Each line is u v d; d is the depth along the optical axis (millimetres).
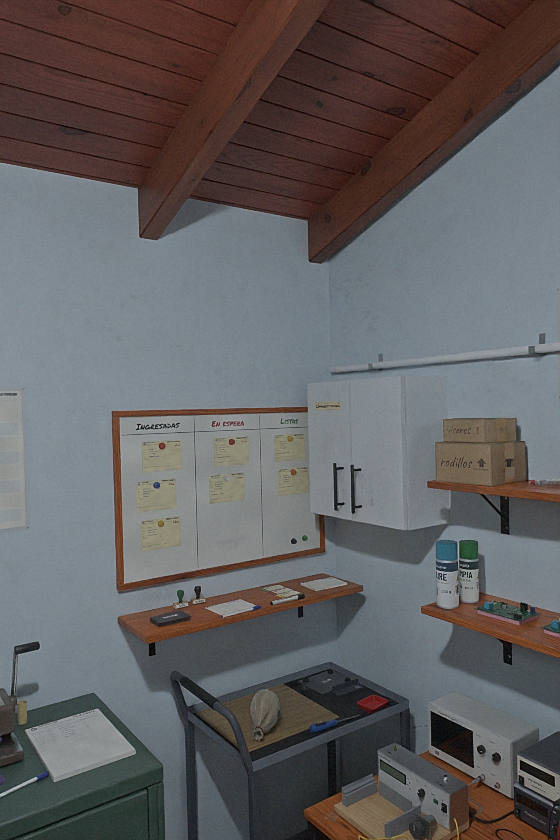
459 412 2128
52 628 2016
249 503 2424
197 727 2309
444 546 1910
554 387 1844
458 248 2112
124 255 2155
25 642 1969
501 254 1977
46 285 2008
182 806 2274
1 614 1929
